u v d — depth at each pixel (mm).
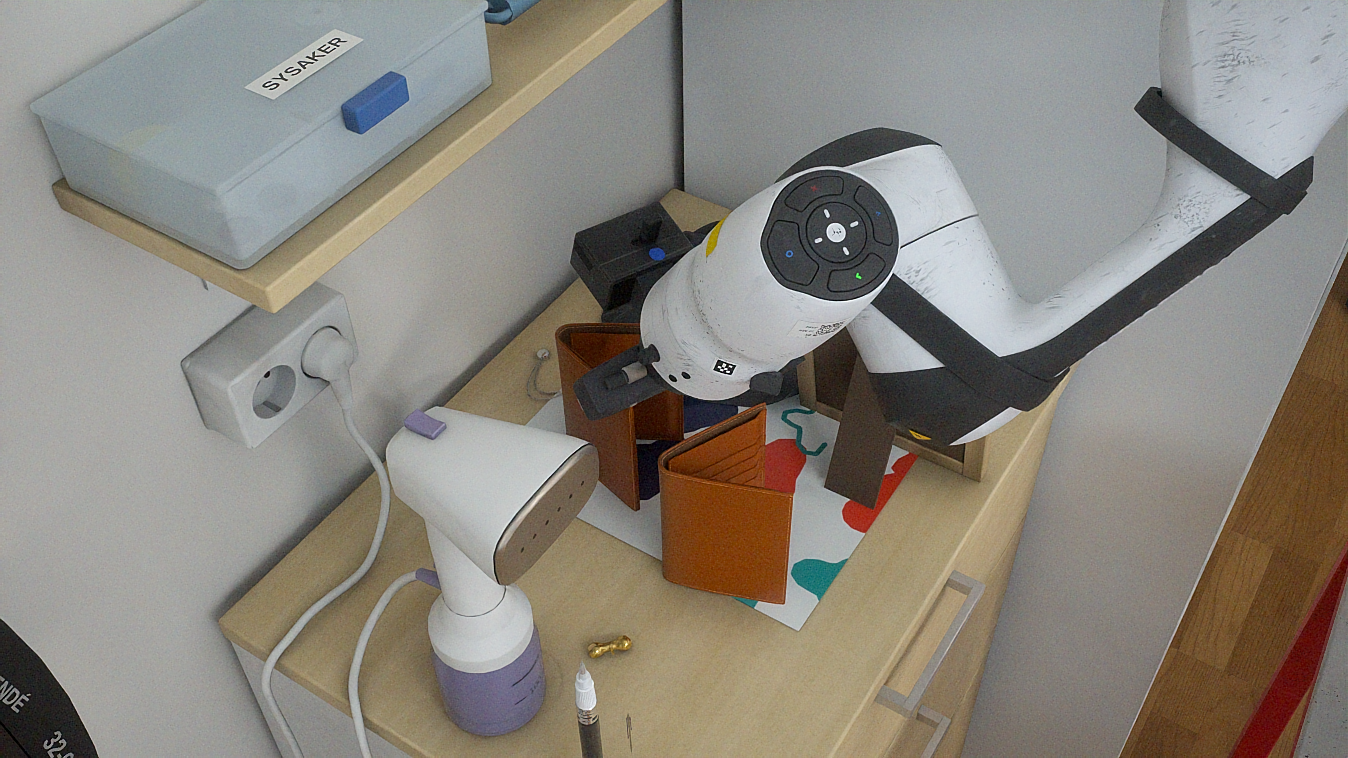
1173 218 664
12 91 701
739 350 724
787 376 1153
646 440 1107
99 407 837
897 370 738
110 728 963
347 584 999
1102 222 1120
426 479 733
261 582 1013
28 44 699
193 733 1050
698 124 1313
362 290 1018
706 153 1331
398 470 749
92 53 734
